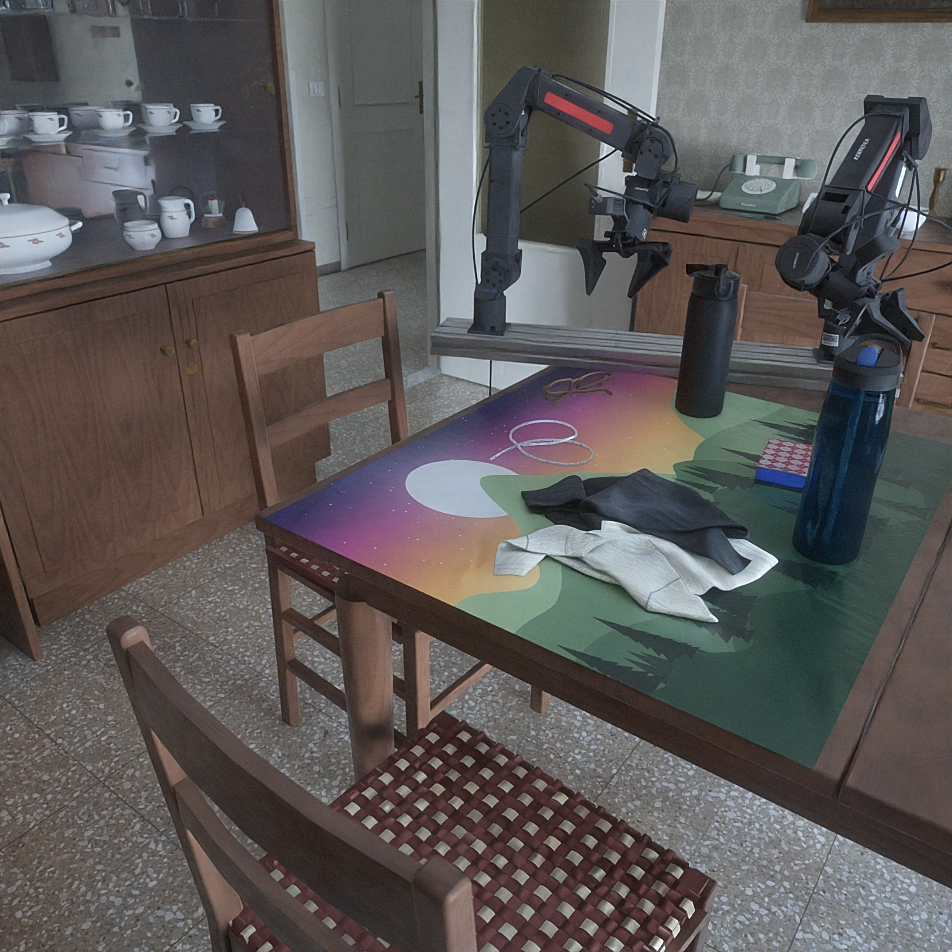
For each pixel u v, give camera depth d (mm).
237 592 2173
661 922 864
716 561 885
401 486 1073
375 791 1015
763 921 1352
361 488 1067
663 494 1018
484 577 887
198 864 799
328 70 4861
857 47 2469
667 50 2805
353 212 5358
